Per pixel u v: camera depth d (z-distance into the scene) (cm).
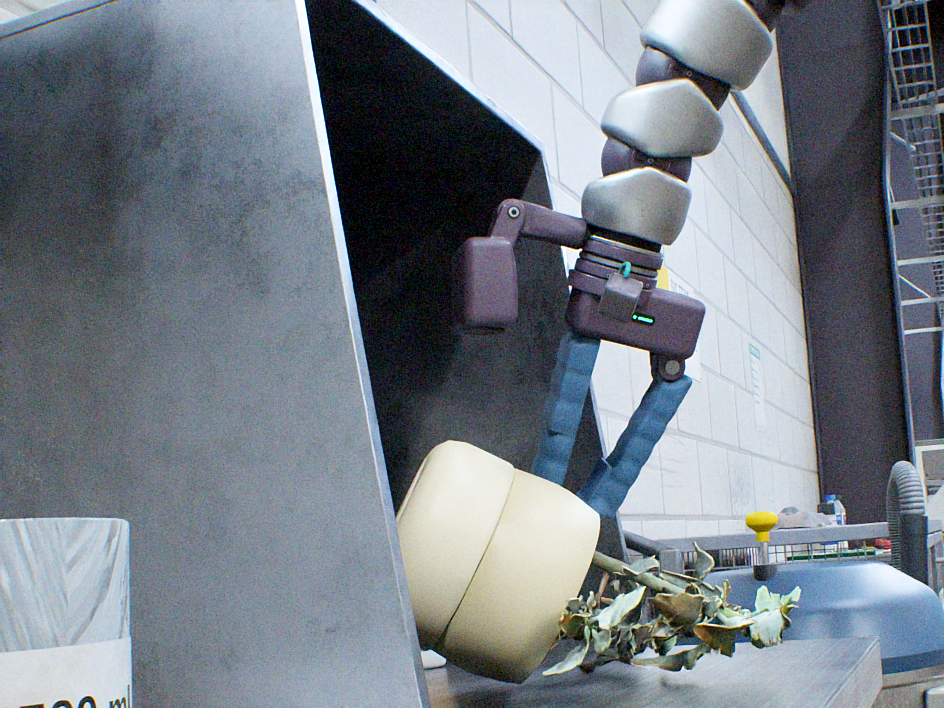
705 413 337.7
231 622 70.2
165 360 72.0
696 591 78.3
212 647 70.6
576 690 80.6
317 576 68.3
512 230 89.3
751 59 86.4
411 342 116.1
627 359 265.2
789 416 495.1
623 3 291.6
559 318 111.1
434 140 106.6
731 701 69.4
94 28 74.6
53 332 75.1
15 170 76.5
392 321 116.8
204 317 71.1
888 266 567.3
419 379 115.7
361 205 118.2
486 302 87.1
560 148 232.1
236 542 70.1
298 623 68.6
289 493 69.0
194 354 71.3
